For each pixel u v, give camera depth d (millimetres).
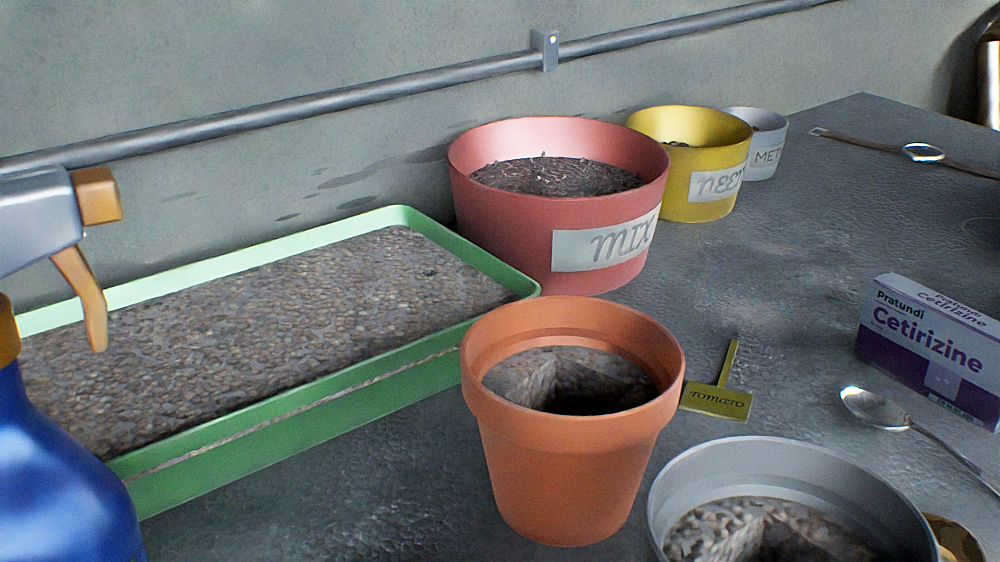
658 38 866
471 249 658
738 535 399
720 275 739
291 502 510
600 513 471
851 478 401
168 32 605
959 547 480
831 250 779
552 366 511
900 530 382
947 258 770
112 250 639
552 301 515
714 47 948
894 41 1155
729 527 398
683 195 805
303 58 671
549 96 834
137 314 596
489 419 443
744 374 622
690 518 404
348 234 693
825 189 888
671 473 398
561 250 676
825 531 397
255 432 506
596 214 662
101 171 333
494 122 783
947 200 870
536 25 793
